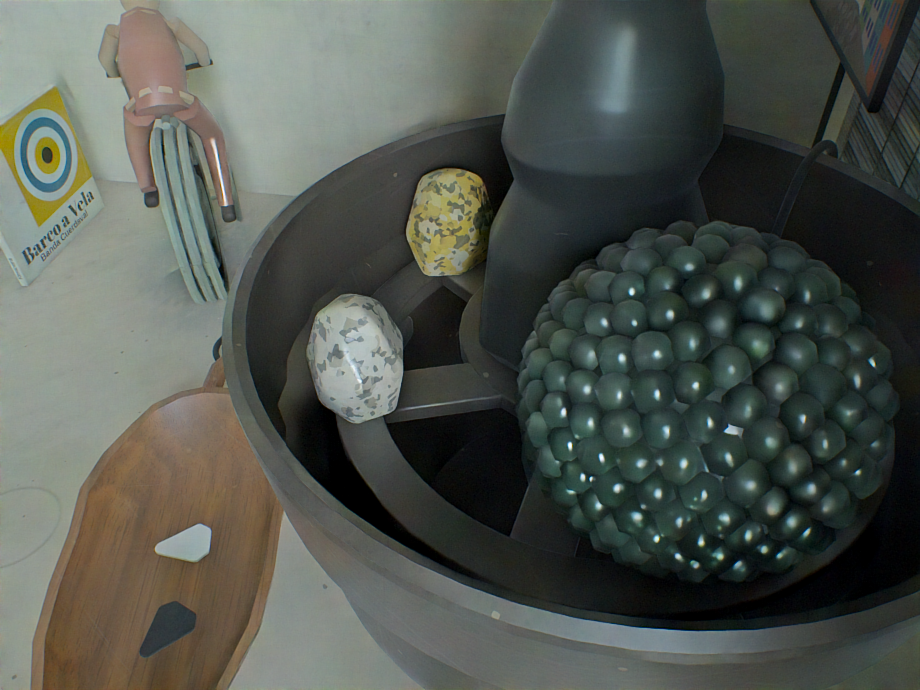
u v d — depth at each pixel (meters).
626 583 0.230
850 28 0.416
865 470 0.182
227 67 0.649
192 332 0.573
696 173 0.254
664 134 0.233
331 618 0.395
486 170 0.385
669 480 0.179
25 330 0.578
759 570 0.202
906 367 0.306
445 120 0.646
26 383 0.534
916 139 0.449
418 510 0.252
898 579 0.234
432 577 0.181
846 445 0.178
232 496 0.443
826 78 0.566
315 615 0.396
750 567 0.194
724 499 0.179
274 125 0.680
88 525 0.410
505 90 0.618
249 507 0.436
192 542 0.418
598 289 0.200
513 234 0.269
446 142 0.368
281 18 0.611
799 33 0.548
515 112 0.243
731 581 0.197
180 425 0.464
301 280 0.320
